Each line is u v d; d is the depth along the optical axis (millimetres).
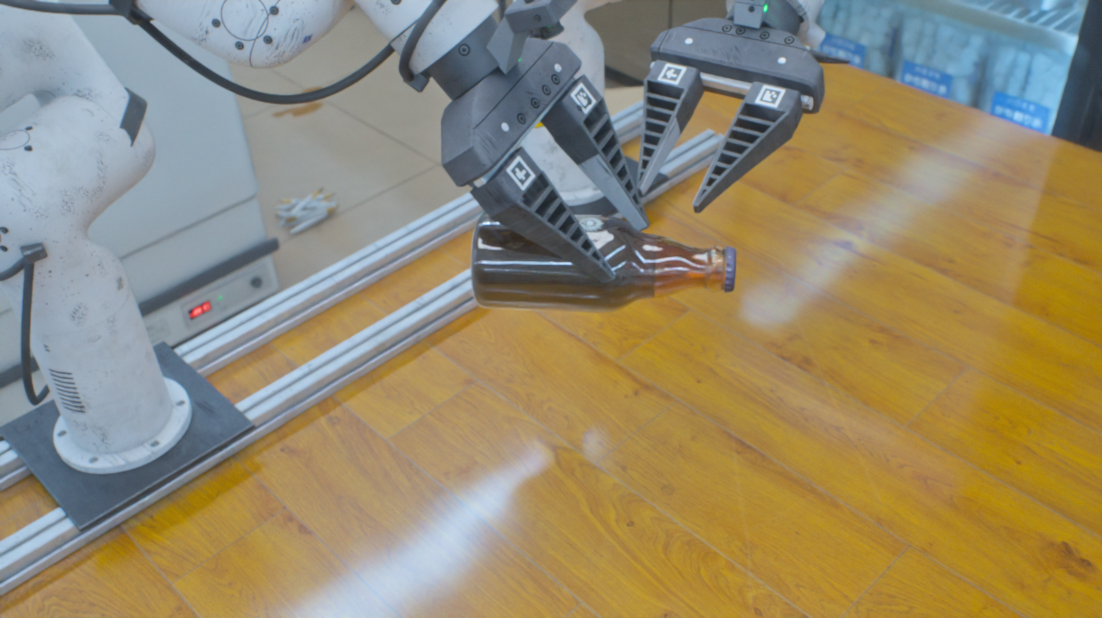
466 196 1349
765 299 1216
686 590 917
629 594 917
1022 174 1391
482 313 1217
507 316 1211
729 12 910
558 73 789
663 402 1095
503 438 1065
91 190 877
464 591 926
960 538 948
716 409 1084
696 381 1116
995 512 968
